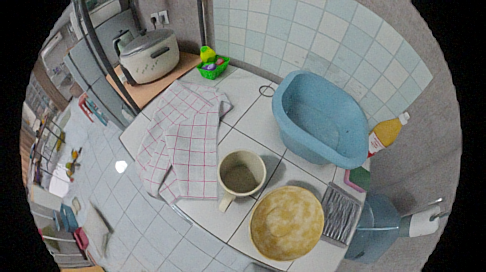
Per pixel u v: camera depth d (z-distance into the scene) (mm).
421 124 150
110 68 208
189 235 870
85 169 973
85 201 791
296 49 329
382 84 216
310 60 331
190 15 380
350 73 275
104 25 289
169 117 369
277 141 352
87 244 516
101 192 902
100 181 954
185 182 282
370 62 204
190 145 325
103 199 873
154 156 304
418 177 207
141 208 918
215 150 331
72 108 1498
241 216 266
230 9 306
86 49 283
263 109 399
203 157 318
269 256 180
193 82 447
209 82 447
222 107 378
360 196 282
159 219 900
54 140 1041
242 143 345
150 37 314
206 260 781
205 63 417
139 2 341
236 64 513
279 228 248
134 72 363
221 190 290
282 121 234
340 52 250
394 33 86
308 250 177
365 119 259
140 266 639
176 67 498
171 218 919
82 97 996
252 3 260
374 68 207
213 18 363
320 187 298
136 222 849
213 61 430
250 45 404
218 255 811
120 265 570
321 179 308
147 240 790
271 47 370
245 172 304
